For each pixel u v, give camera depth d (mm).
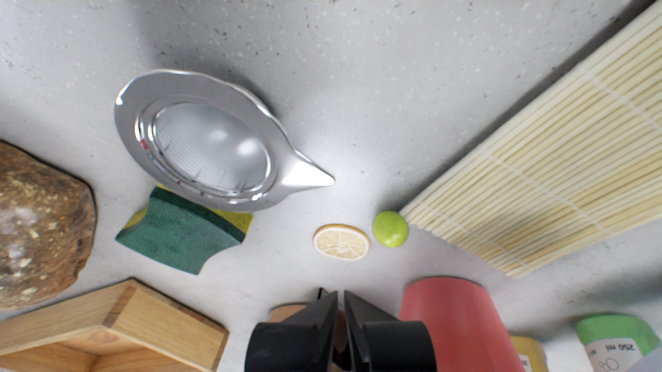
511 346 249
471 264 268
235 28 158
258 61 167
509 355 238
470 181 193
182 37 165
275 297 363
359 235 256
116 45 173
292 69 168
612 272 249
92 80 191
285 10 149
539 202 199
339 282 320
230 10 152
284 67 167
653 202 187
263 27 155
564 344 340
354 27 150
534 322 319
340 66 163
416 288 287
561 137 167
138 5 158
